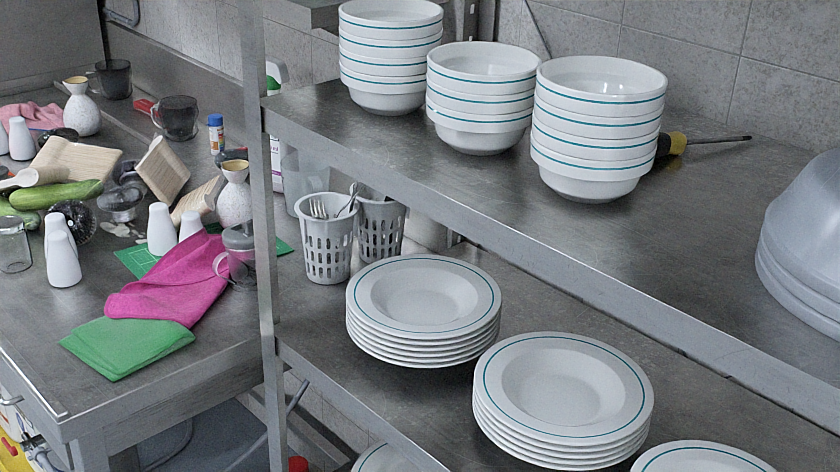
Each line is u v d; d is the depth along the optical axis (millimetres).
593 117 835
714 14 1103
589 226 865
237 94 1995
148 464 2350
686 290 765
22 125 1917
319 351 1275
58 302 1456
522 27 1341
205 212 1623
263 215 1205
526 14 1327
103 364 1300
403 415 1157
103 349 1328
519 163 994
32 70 2324
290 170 1809
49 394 1232
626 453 1054
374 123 1088
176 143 2052
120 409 1261
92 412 1229
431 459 1092
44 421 1247
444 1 1425
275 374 1331
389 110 1094
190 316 1404
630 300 773
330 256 1553
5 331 1381
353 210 1483
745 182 966
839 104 1023
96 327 1377
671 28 1154
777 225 766
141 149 2016
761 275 782
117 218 1693
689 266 802
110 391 1260
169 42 2209
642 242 839
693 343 736
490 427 1073
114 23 2377
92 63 2428
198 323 1415
